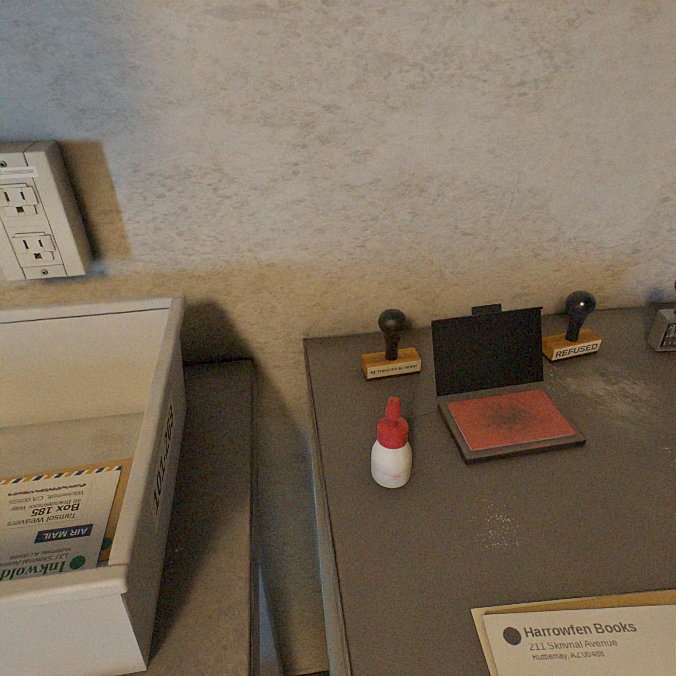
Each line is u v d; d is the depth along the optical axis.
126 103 0.483
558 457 0.480
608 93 0.535
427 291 0.635
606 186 0.591
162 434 0.427
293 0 0.457
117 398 0.556
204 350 0.639
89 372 0.538
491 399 0.527
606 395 0.545
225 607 0.397
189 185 0.530
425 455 0.485
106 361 0.534
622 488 0.450
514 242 0.614
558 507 0.436
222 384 0.607
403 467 0.442
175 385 0.502
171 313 0.487
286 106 0.502
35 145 0.476
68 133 0.490
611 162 0.576
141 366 0.542
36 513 0.457
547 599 0.375
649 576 0.387
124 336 0.524
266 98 0.496
